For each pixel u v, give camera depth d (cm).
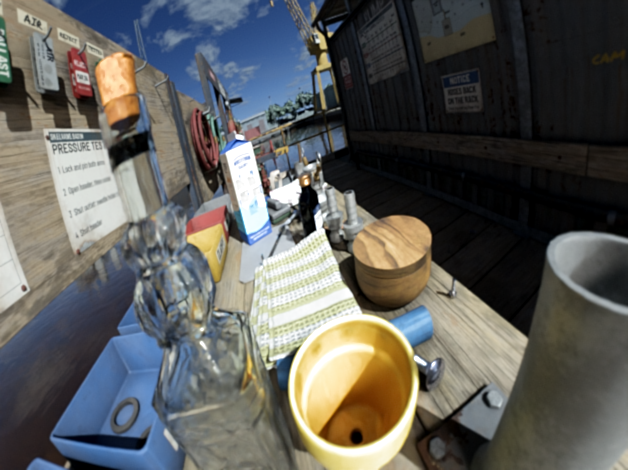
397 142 261.3
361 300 30.9
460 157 159.8
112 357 28.3
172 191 79.9
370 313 28.0
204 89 213.6
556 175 71.0
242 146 60.8
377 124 310.3
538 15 62.1
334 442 15.3
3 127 18.6
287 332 28.1
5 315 14.9
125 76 9.3
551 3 53.9
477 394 12.1
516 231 104.4
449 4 124.7
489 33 98.0
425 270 23.6
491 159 123.3
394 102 252.1
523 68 80.1
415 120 218.7
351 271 37.9
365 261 27.7
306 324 28.1
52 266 24.1
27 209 21.5
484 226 130.8
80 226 32.2
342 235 47.9
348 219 41.6
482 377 12.9
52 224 25.8
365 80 309.8
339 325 17.9
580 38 45.3
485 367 13.3
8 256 17.1
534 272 74.8
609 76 36.9
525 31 72.9
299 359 16.2
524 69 79.6
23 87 22.4
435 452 10.3
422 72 185.7
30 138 23.4
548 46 61.9
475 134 136.4
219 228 63.4
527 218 94.6
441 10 135.2
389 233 30.4
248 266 53.2
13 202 19.2
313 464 14.8
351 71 349.7
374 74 280.0
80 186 34.1
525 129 87.9
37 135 24.9
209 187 139.7
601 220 45.1
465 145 146.9
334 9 382.9
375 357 16.1
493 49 99.7
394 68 231.2
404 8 180.4
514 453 5.1
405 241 27.0
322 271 37.0
